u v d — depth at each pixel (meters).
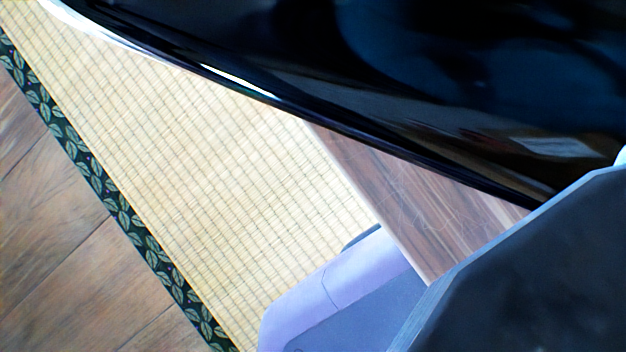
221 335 1.269
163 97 1.211
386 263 0.839
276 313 0.904
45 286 1.384
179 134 1.215
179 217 1.248
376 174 0.298
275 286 1.215
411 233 0.298
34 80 1.288
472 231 0.290
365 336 0.864
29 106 1.310
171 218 1.254
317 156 1.144
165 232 1.263
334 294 0.868
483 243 0.289
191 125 1.204
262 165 1.177
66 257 1.355
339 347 0.878
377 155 0.296
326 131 0.301
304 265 1.190
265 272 1.216
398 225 0.299
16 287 1.409
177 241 1.259
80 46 1.243
